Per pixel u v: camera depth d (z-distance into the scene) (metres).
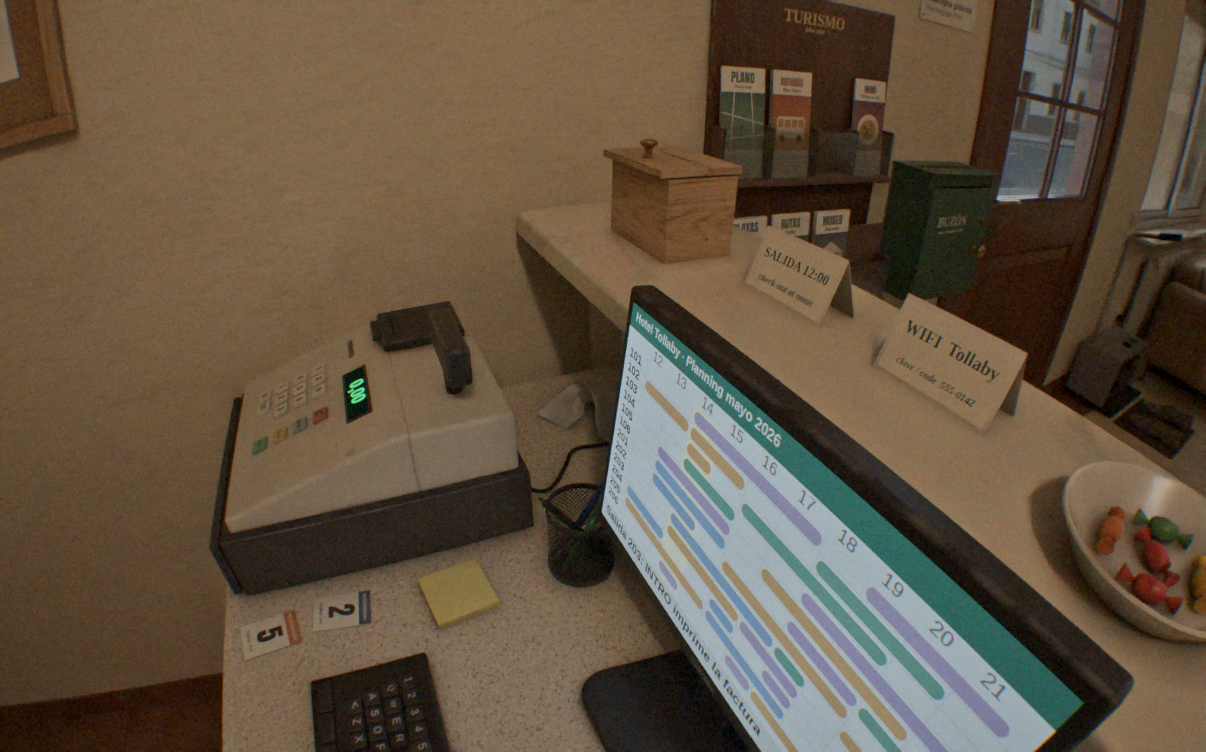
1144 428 2.083
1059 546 0.291
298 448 0.643
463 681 0.548
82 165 0.638
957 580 0.231
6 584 0.824
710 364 0.405
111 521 0.883
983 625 0.216
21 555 0.819
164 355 0.813
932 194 1.174
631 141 0.983
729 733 0.486
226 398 0.891
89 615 0.938
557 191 0.973
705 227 0.697
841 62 1.056
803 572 0.330
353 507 0.633
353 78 0.758
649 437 0.496
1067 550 0.287
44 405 0.746
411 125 0.826
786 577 0.344
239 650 0.551
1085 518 0.299
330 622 0.598
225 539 0.573
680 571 0.466
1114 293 2.329
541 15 0.821
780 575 0.350
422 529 0.671
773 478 0.351
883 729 0.268
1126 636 0.227
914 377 0.451
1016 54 1.275
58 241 0.663
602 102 0.929
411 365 0.750
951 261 1.313
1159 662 0.208
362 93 0.774
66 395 0.759
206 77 0.669
